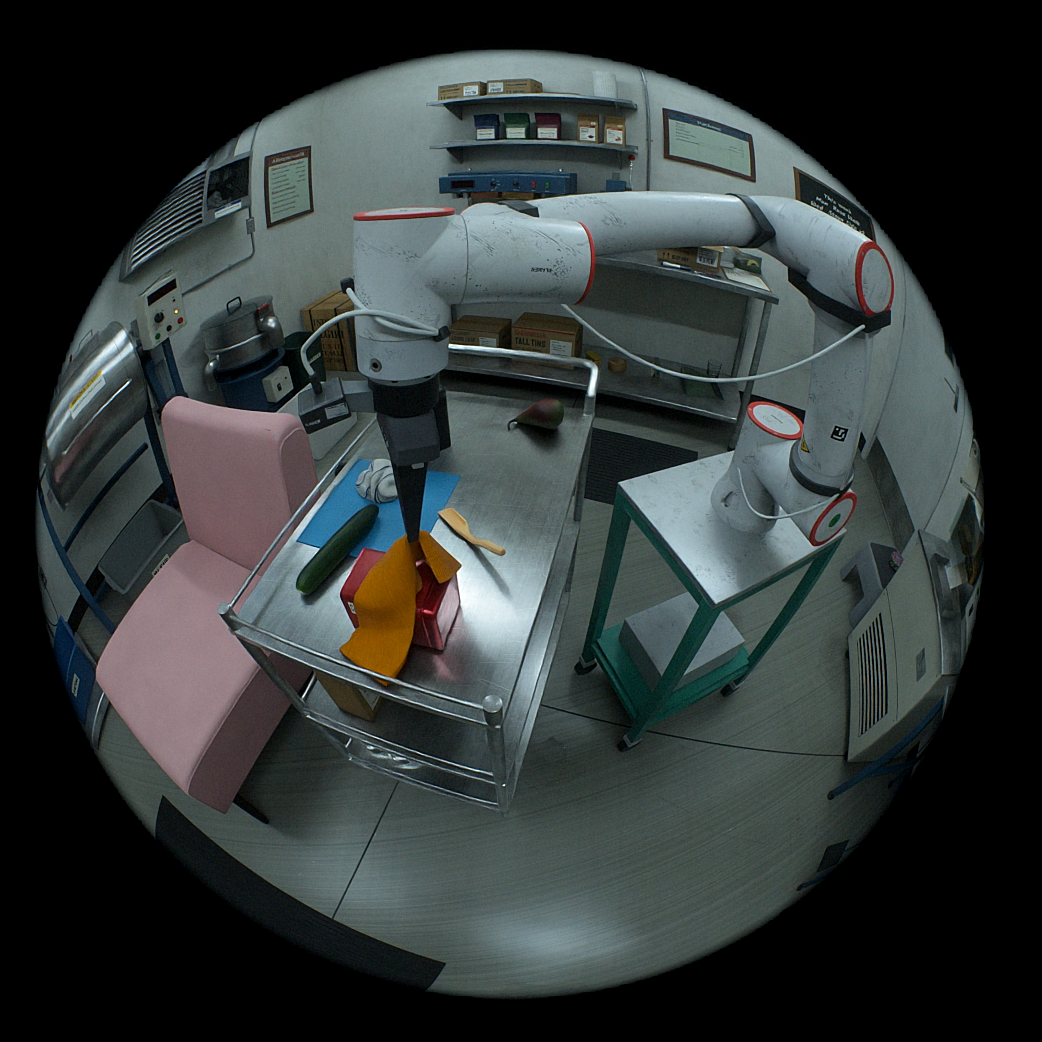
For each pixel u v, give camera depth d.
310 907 0.836
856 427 0.504
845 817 0.926
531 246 0.313
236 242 1.951
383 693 0.559
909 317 1.474
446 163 2.134
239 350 1.923
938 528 1.316
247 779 1.133
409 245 0.285
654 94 1.400
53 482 0.837
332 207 2.498
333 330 2.749
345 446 2.333
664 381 2.406
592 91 1.526
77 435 0.900
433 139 2.014
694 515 0.855
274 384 2.140
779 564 0.764
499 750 0.604
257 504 0.986
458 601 0.645
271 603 0.652
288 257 2.435
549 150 1.934
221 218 1.575
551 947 0.803
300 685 1.125
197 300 1.875
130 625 0.968
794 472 0.621
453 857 1.030
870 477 2.188
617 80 1.385
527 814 1.129
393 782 1.189
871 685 1.100
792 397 2.467
